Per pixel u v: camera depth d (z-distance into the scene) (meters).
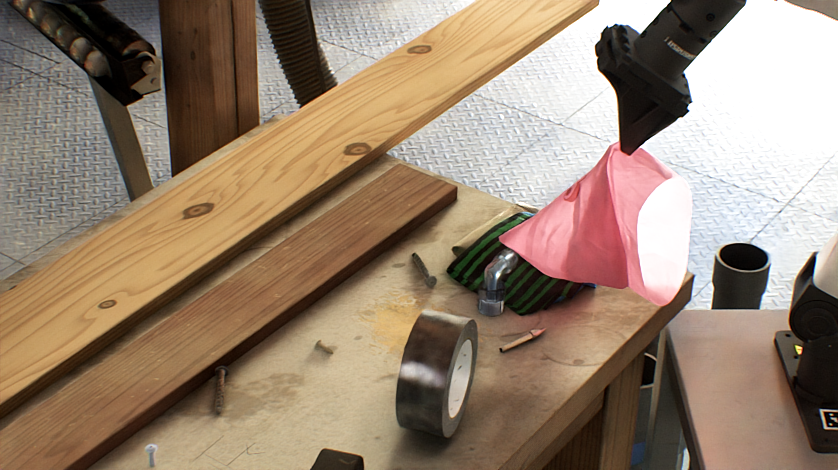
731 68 4.122
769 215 3.523
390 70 2.152
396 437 1.544
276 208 1.853
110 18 2.041
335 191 1.923
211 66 1.985
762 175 3.668
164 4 1.985
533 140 3.780
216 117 2.027
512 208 1.873
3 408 1.549
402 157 3.699
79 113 3.842
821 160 3.733
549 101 3.946
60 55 4.098
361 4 4.396
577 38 4.248
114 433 1.511
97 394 1.559
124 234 1.799
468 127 3.826
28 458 1.477
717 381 1.725
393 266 1.791
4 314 1.666
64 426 1.517
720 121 3.881
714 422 1.666
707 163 3.708
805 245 3.424
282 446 1.529
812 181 3.651
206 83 2.004
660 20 1.517
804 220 3.509
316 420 1.563
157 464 1.503
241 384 1.607
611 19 4.353
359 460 1.416
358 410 1.577
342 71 4.056
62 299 1.691
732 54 4.190
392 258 1.805
